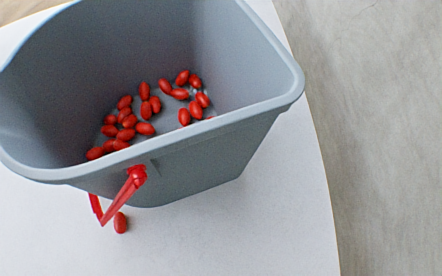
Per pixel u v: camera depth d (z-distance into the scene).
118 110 0.481
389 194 0.394
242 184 0.419
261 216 0.395
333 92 0.615
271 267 0.358
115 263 0.356
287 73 0.204
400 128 0.358
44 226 0.374
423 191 0.299
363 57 0.448
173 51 0.428
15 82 0.232
